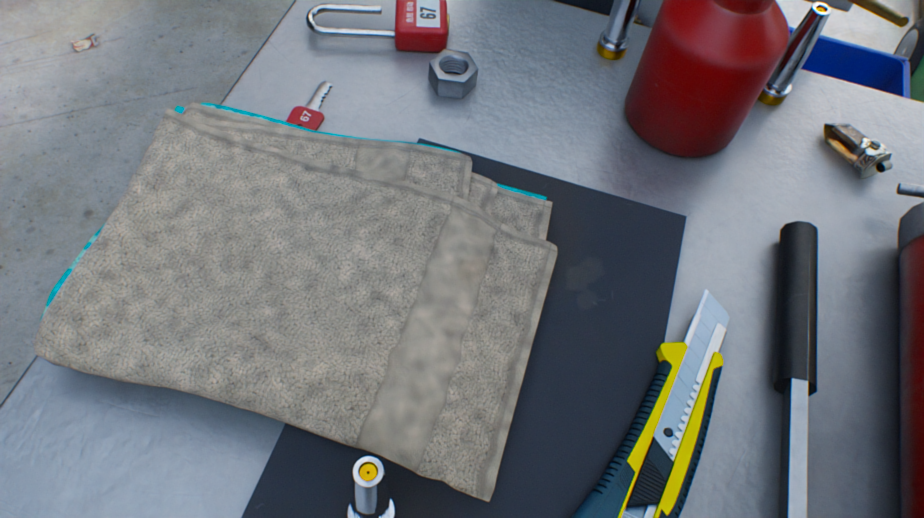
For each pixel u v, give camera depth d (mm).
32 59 1644
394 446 347
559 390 396
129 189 408
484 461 356
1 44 1662
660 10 450
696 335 410
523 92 521
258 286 383
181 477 361
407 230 405
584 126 507
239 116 457
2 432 366
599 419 389
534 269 417
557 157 490
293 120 488
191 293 378
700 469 382
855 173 503
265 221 407
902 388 391
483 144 492
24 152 1504
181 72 1658
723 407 402
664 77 456
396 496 359
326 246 398
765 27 424
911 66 1698
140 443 368
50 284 1348
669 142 487
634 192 479
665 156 498
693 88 447
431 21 524
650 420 377
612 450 380
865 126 528
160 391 383
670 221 464
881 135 524
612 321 421
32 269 1362
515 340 392
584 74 535
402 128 494
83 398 378
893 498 382
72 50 1668
